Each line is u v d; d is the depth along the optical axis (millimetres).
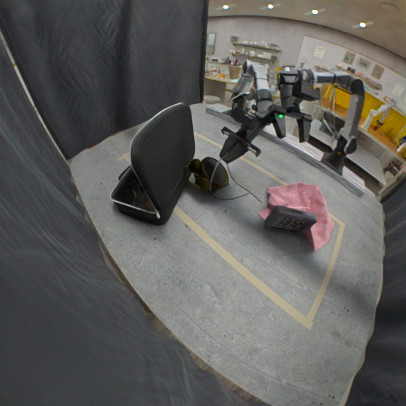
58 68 321
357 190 550
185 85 864
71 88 416
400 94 1467
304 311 296
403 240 315
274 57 3001
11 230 83
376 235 434
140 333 196
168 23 493
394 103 1086
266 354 238
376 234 437
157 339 212
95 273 231
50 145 392
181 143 375
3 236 67
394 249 339
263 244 411
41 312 64
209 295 324
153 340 199
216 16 2898
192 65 791
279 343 252
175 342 239
